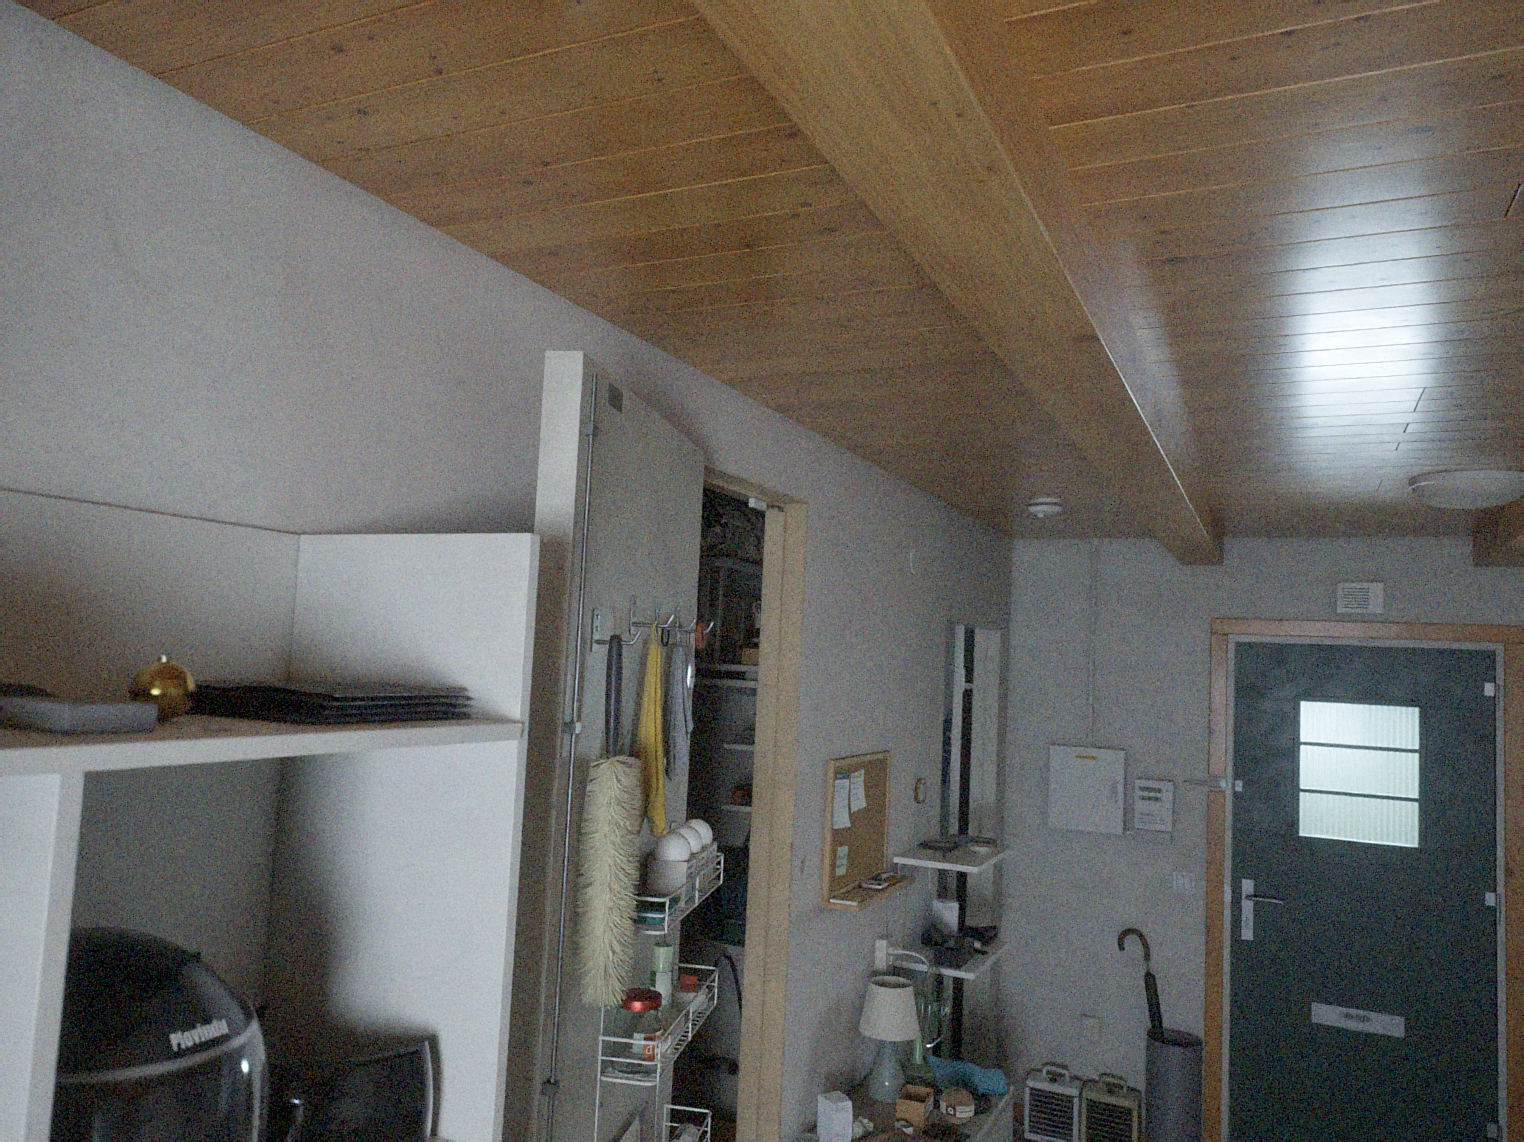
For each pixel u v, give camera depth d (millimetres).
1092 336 1526
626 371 2001
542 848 1396
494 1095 1140
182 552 1190
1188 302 1703
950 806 4696
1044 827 4671
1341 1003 4157
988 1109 2973
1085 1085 4389
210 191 1230
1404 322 1752
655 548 1803
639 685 1740
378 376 1458
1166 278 1605
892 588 3367
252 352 1281
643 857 1796
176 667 957
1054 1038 4583
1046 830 4666
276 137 1292
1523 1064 3892
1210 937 4350
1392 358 1944
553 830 1396
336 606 1293
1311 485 3207
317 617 1305
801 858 2756
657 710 1658
